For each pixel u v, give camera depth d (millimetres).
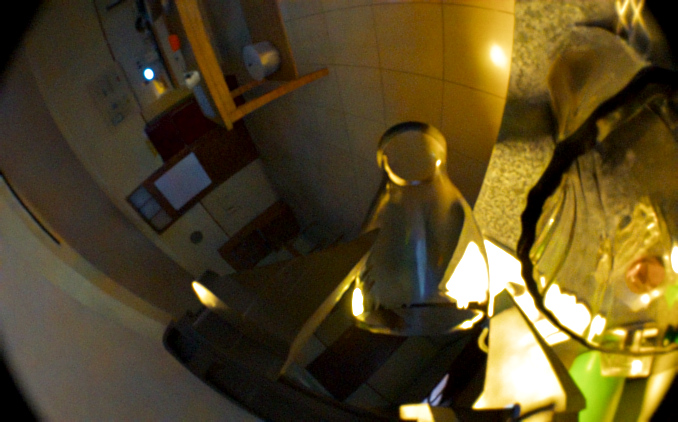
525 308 284
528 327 70
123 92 1739
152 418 745
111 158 2163
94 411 340
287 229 5250
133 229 2753
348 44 1168
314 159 2600
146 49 1786
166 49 1756
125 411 579
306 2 1076
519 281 269
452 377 1843
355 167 2086
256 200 4739
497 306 99
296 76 1379
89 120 1617
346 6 948
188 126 2476
